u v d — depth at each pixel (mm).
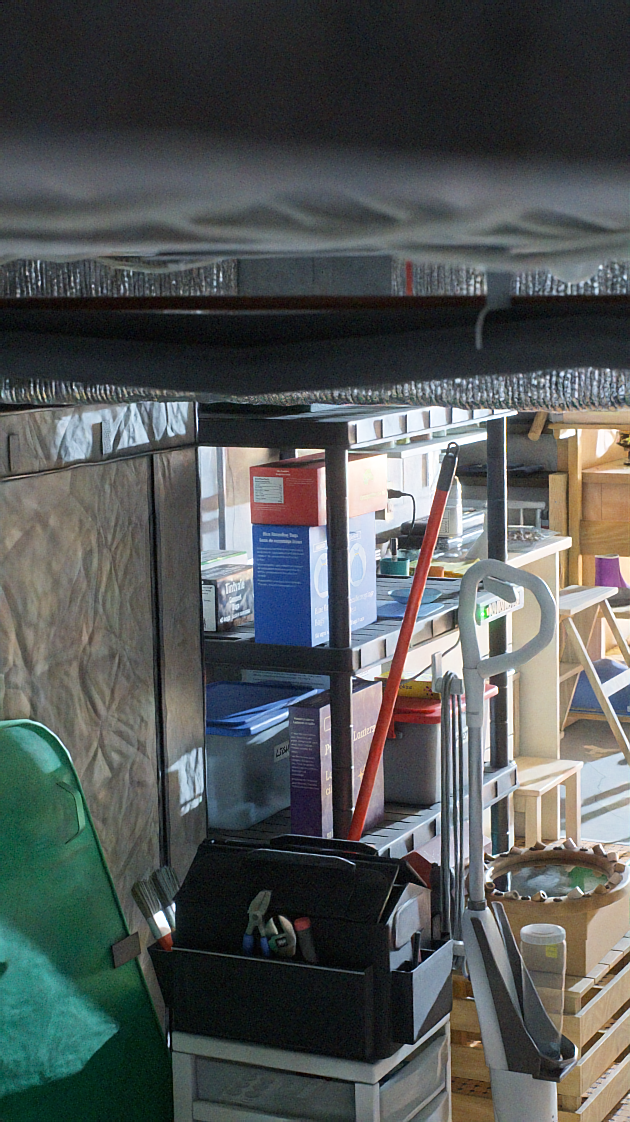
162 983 3515
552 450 8876
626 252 940
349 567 4097
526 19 265
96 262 3125
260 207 1164
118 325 1703
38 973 3389
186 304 1710
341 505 4064
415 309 1601
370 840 4320
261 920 3363
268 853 3419
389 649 4244
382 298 1635
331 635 4106
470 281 2868
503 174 270
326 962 3344
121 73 182
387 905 3512
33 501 3512
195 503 3995
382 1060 3361
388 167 238
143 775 3872
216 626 4289
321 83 216
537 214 1552
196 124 194
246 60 201
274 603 4141
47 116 173
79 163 183
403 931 3357
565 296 1571
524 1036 3569
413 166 244
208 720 4396
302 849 3474
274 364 1597
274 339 1641
